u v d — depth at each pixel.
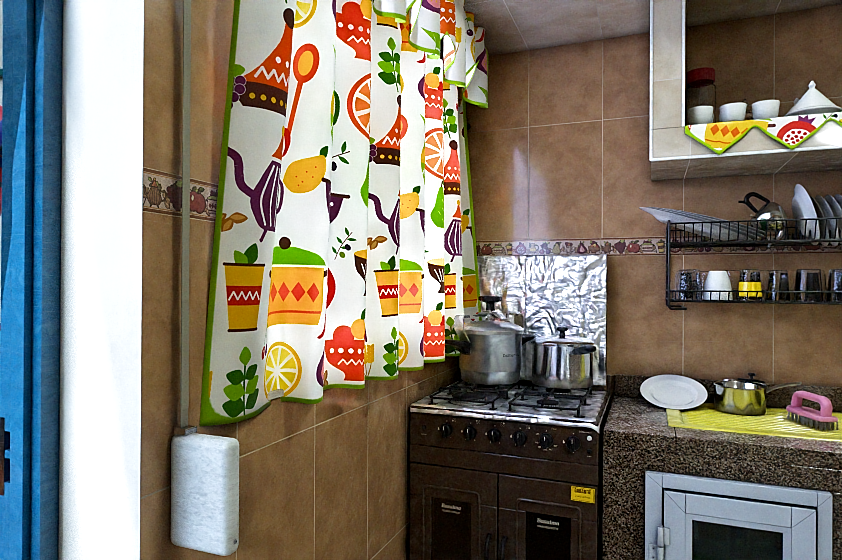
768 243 1.666
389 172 1.391
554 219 2.021
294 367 1.112
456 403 1.677
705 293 1.665
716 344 1.830
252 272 0.951
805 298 1.545
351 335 1.265
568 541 1.612
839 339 1.709
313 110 1.098
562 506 1.503
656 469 1.428
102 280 0.835
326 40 1.096
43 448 0.842
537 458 1.537
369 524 1.467
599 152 1.966
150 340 0.821
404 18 1.249
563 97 2.012
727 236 1.671
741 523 1.338
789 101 1.760
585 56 1.985
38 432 0.840
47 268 0.847
